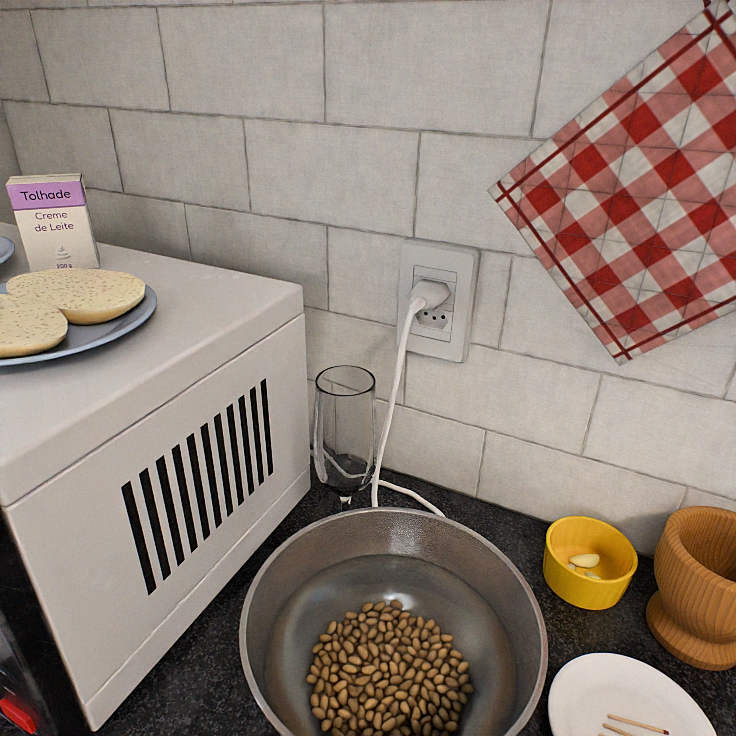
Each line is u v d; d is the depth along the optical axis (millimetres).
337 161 562
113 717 444
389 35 488
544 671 372
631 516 585
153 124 647
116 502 383
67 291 443
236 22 547
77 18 631
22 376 378
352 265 607
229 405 474
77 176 536
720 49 372
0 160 764
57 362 395
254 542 568
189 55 586
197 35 572
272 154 592
